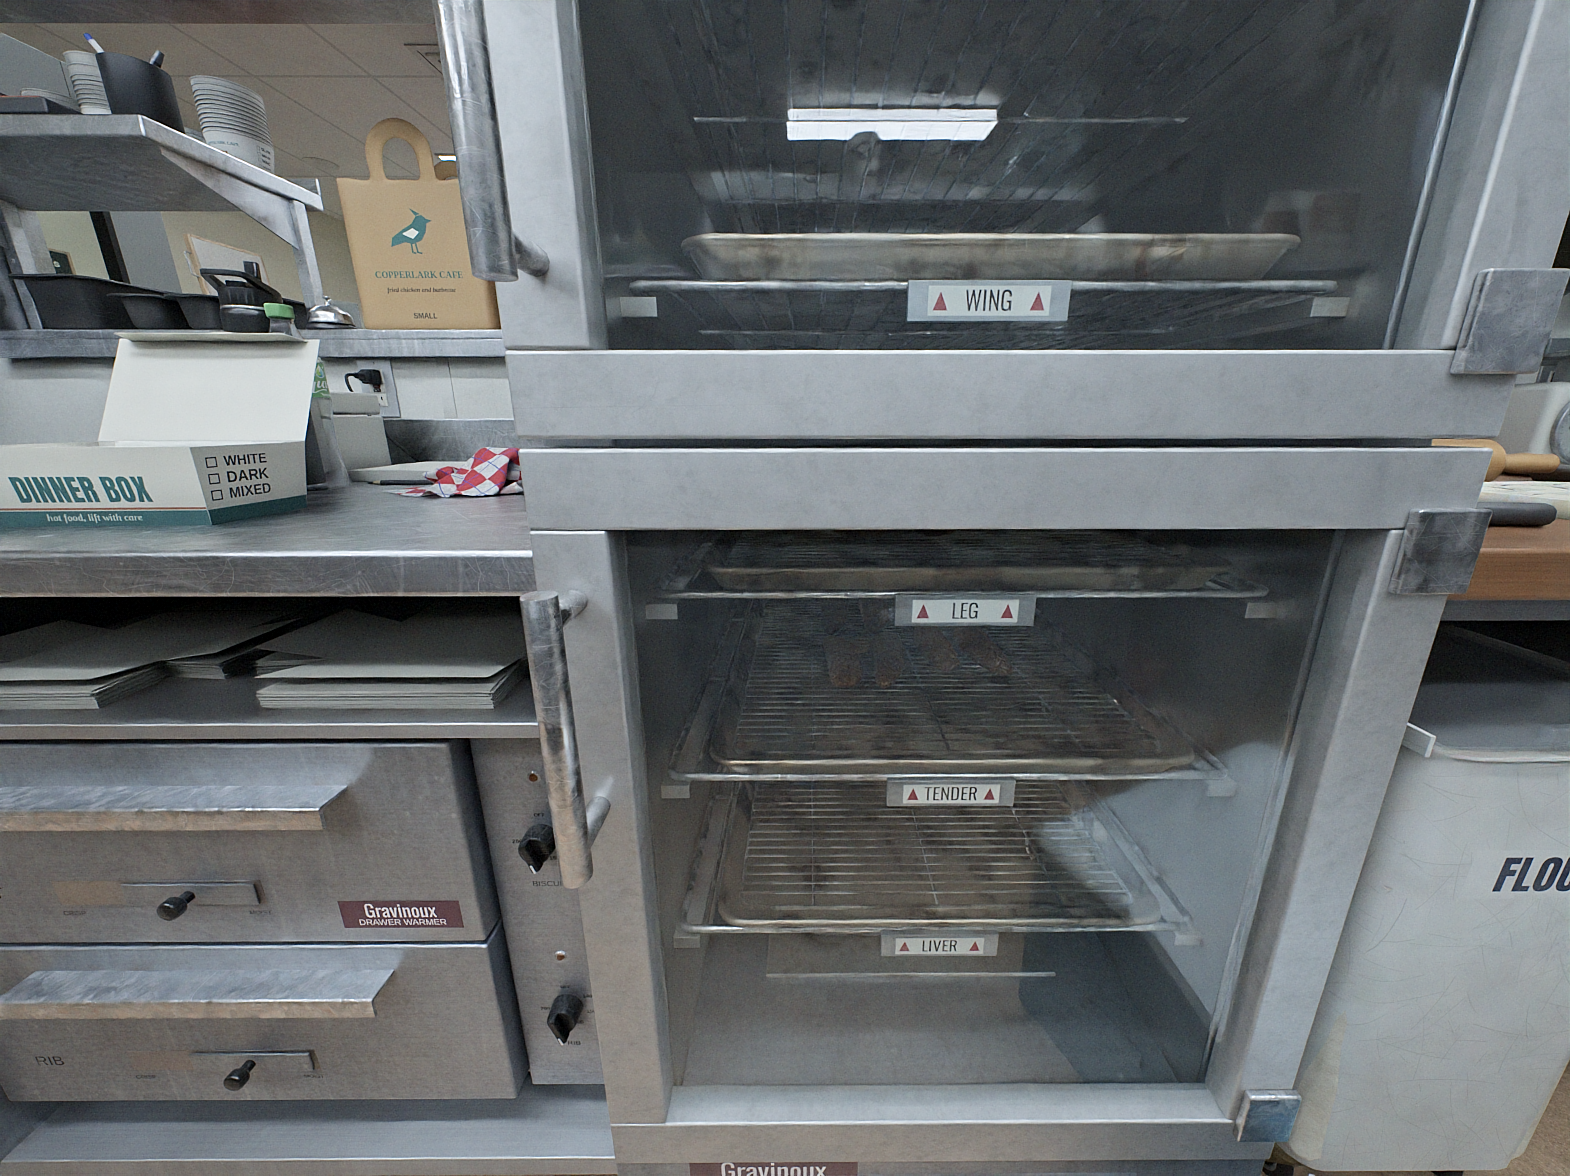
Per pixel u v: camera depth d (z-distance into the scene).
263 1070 0.647
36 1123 0.694
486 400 1.153
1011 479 0.370
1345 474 0.370
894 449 0.366
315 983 0.598
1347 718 0.419
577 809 0.371
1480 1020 0.609
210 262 3.201
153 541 0.470
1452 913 0.566
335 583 0.444
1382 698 0.414
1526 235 0.333
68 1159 0.665
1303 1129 0.672
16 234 1.118
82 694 0.540
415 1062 0.650
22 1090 0.660
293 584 0.444
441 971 0.614
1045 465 0.368
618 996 0.488
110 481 0.522
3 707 0.542
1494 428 0.363
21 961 0.608
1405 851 0.556
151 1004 0.581
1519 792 0.525
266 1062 0.644
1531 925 0.571
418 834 0.567
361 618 0.706
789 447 0.377
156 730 0.518
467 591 0.447
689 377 0.352
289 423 0.639
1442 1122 0.656
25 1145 0.678
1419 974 0.590
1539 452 0.966
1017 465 0.368
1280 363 0.352
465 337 1.089
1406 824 0.551
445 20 0.254
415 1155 0.668
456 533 0.502
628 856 0.449
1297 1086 0.675
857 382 0.354
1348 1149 0.669
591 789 0.432
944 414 0.359
